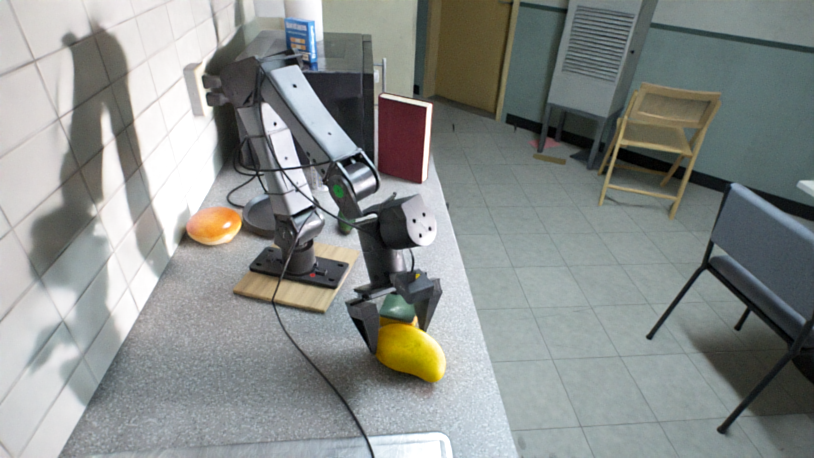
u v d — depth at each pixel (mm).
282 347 760
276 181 770
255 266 897
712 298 2290
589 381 1829
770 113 2885
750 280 1662
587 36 3058
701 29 2939
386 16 2265
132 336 764
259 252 967
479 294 2223
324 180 678
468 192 3058
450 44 4341
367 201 1163
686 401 1776
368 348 716
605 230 2757
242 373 714
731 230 1610
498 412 680
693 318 2163
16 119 530
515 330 2038
